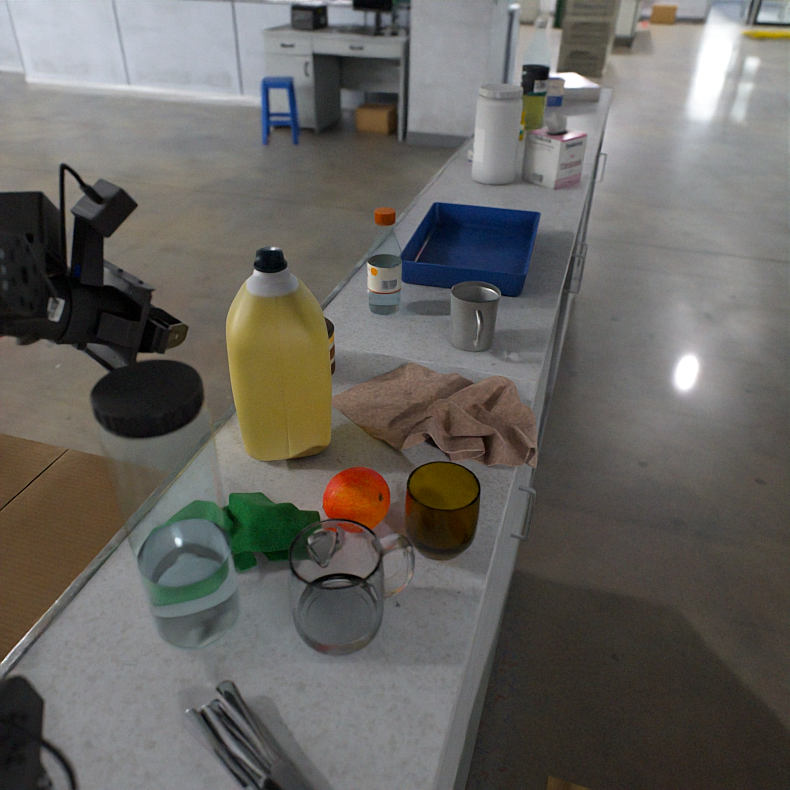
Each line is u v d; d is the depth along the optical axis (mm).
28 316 555
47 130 5743
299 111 5690
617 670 1628
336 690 606
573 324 3047
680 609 1776
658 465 2252
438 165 5046
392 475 843
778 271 3550
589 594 1812
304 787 520
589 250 3749
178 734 571
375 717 585
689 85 7770
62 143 5414
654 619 1749
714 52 9898
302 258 3610
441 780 667
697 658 1657
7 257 487
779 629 1729
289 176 4781
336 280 3392
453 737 722
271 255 750
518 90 1681
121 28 6817
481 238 1478
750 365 2778
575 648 1676
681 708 1550
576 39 7971
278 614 671
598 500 2111
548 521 2033
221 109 6472
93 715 584
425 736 572
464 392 933
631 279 3446
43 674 615
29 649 636
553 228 1544
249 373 767
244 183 4639
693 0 12792
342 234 3898
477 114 1733
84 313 606
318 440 844
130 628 656
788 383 2671
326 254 3658
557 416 2471
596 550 1941
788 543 1972
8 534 956
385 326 1157
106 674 616
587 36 7925
